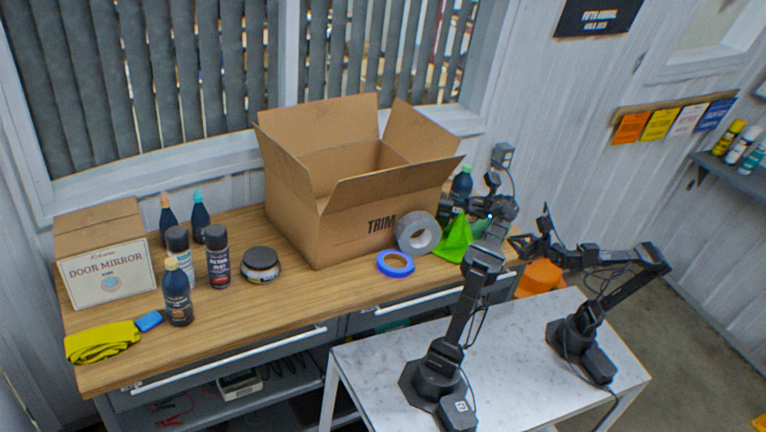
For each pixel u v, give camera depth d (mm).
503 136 1931
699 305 2817
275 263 1508
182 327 1452
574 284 2940
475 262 1168
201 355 1420
